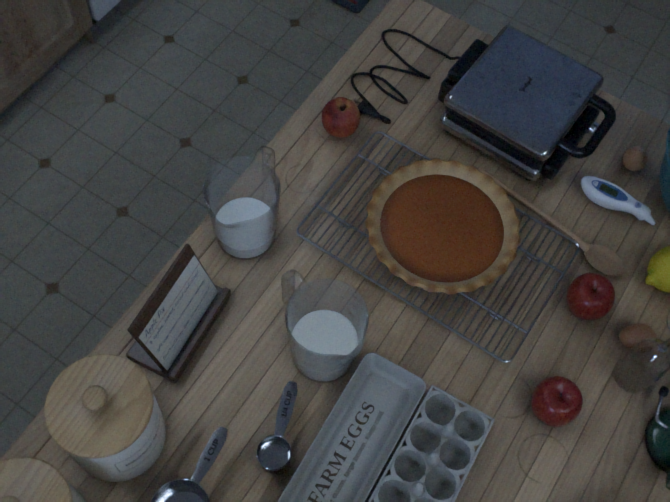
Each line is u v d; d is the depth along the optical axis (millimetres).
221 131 2619
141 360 1276
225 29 2820
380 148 1499
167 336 1249
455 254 1337
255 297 1349
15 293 2328
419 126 1526
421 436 1250
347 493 1206
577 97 1440
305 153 1487
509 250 1331
